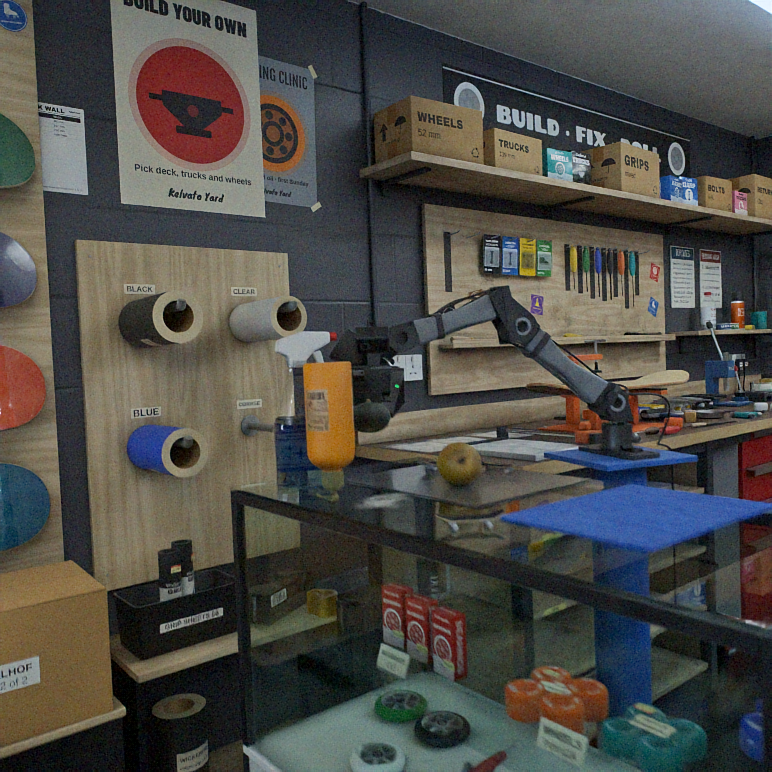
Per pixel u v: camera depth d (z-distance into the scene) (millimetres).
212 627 1791
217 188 2026
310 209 2222
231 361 2038
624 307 3240
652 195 3011
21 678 1343
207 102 2006
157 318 1660
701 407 3050
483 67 2696
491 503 1132
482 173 2341
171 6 1939
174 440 1688
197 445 1734
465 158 2308
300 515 1186
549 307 2909
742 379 3962
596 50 2778
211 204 2015
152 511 1898
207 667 2020
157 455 1687
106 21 1834
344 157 2301
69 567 1589
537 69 2891
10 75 1679
